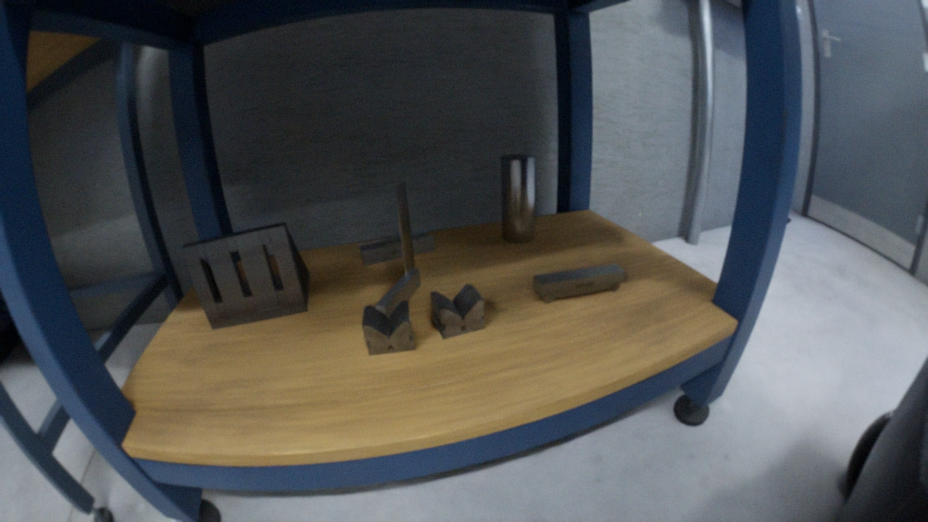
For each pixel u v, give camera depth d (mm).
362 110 722
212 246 360
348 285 501
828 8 656
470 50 723
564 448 444
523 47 745
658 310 385
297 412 277
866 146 743
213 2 448
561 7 573
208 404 272
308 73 658
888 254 681
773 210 273
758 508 247
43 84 335
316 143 724
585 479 388
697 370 346
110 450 186
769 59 224
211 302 382
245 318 408
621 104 862
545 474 407
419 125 767
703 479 332
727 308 356
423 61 710
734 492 290
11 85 73
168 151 622
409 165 798
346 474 260
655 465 381
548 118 831
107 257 649
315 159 737
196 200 544
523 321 396
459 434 265
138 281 631
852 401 302
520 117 814
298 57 637
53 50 265
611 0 472
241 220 740
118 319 453
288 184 742
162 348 348
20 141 104
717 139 999
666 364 311
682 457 379
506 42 732
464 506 372
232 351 355
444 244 621
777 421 365
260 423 260
